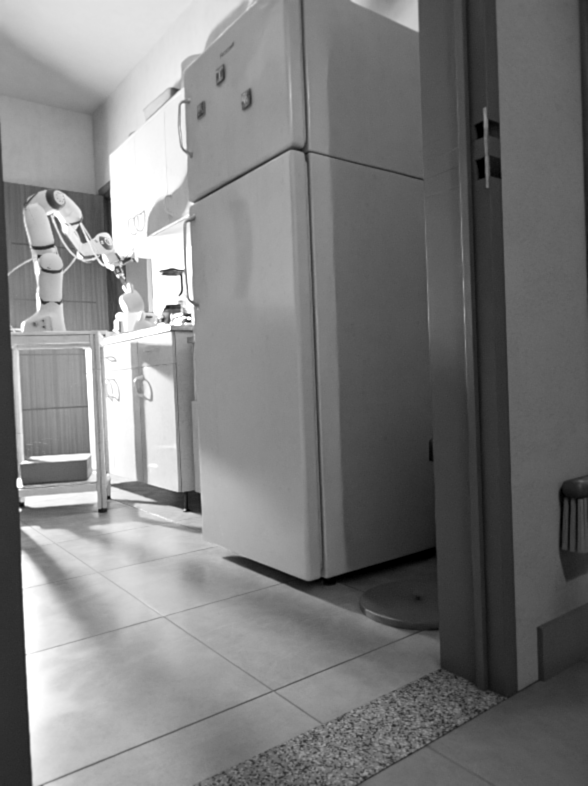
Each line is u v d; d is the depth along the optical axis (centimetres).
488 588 110.5
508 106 109.9
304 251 162.7
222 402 195.0
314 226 164.8
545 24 117.3
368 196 176.9
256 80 171.6
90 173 489.0
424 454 190.5
